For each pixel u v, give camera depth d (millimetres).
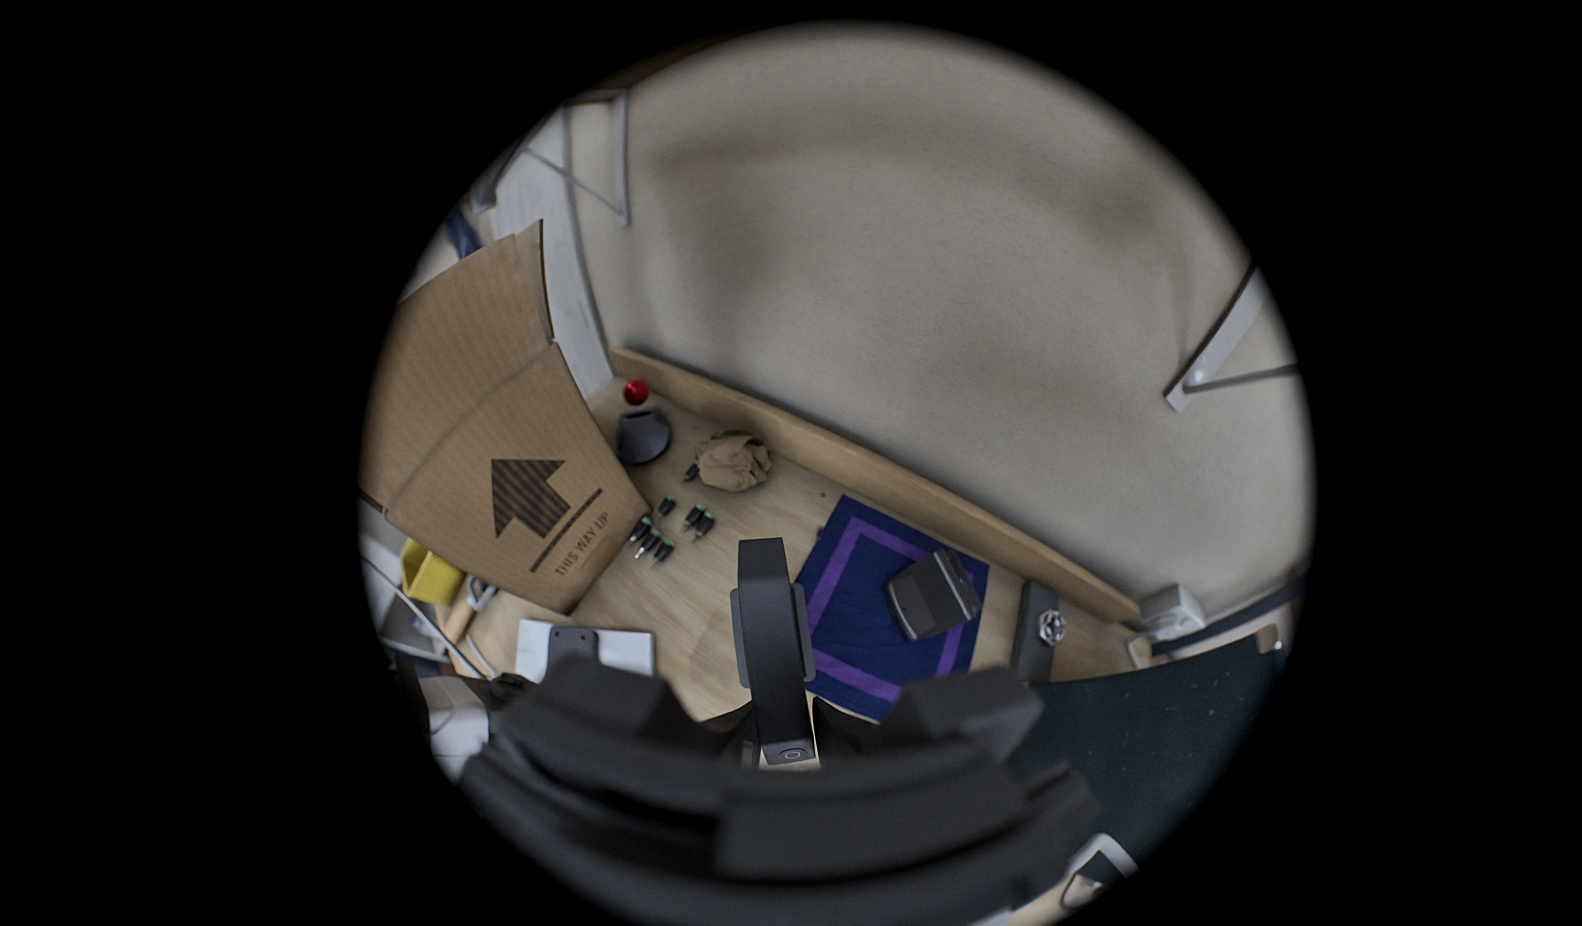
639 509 284
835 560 322
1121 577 286
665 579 271
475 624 150
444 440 59
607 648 204
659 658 224
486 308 53
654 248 238
